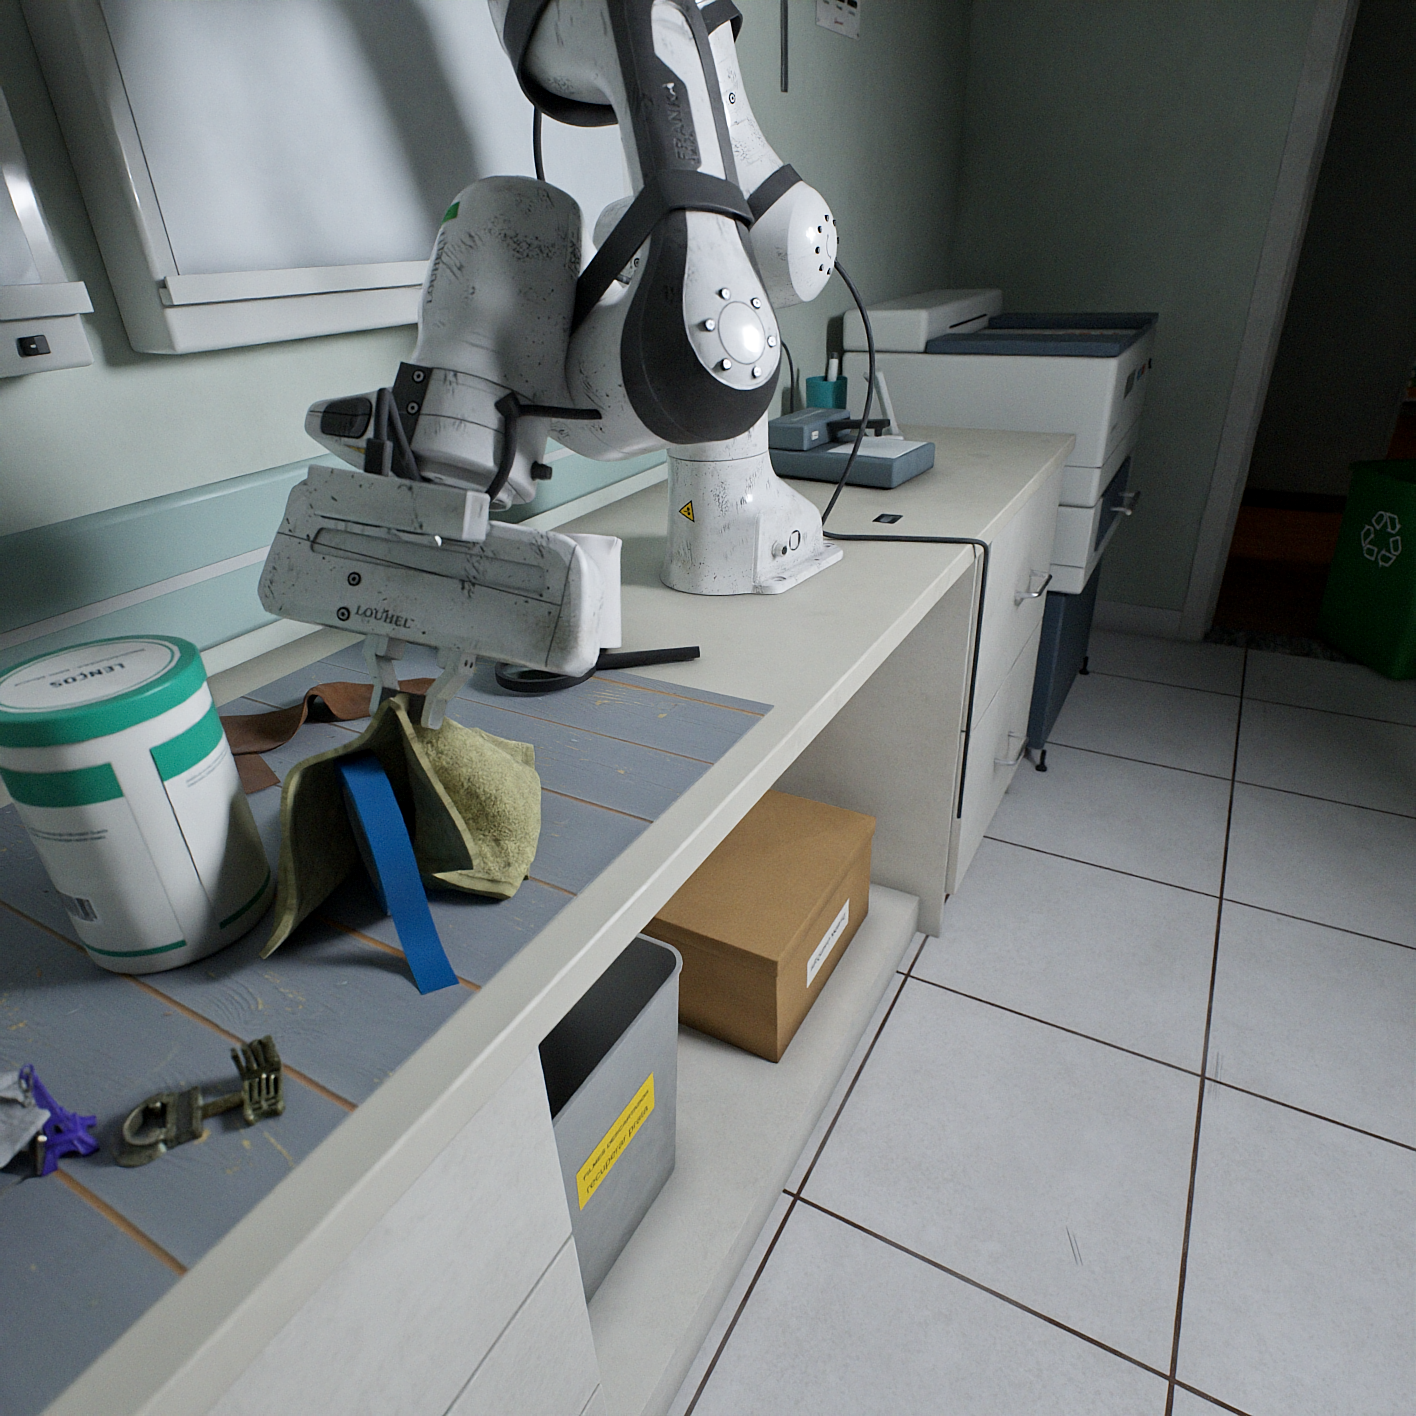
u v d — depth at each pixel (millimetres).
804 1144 1239
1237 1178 1179
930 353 1789
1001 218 2443
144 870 461
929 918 1587
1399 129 3137
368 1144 393
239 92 706
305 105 754
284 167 749
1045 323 2082
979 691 1381
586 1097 860
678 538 975
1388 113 3133
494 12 534
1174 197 2238
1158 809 1917
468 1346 494
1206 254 2255
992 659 1421
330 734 726
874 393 1868
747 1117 1199
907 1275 1087
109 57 627
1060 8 2190
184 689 455
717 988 1267
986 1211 1153
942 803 1470
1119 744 2159
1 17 623
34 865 584
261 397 842
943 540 1096
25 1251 355
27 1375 315
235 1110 410
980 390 1762
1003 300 2526
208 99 687
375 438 459
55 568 690
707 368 479
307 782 505
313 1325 385
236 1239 357
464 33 878
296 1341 378
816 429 1387
